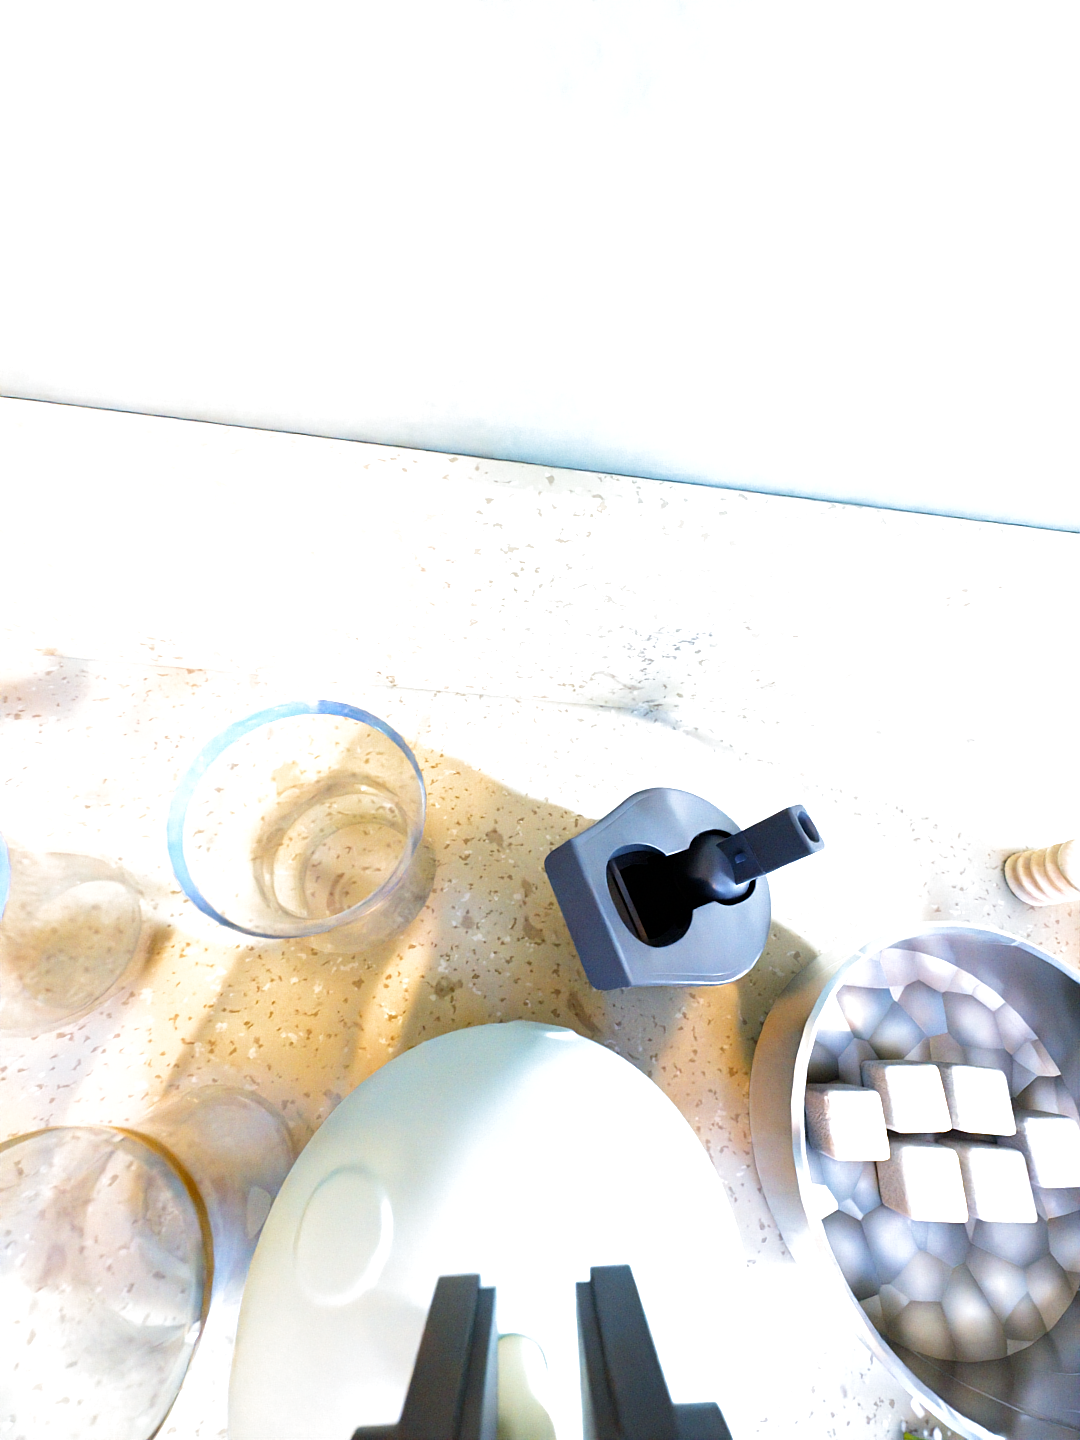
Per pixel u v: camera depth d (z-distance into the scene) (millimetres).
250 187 96
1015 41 78
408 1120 98
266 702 215
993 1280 150
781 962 200
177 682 214
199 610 181
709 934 147
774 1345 159
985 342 113
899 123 86
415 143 90
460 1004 183
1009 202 94
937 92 83
